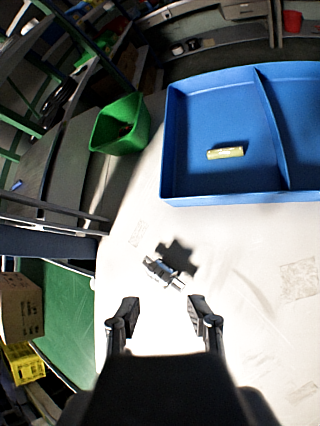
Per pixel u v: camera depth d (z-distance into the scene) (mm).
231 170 203
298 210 159
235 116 213
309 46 837
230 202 188
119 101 264
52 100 627
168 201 204
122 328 78
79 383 331
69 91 619
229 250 190
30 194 262
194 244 212
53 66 744
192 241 214
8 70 429
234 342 161
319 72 139
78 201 316
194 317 94
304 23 729
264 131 189
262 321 153
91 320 346
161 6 858
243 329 161
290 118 173
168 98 237
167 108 231
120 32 847
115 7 1031
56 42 560
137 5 1028
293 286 146
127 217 271
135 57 1166
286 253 158
